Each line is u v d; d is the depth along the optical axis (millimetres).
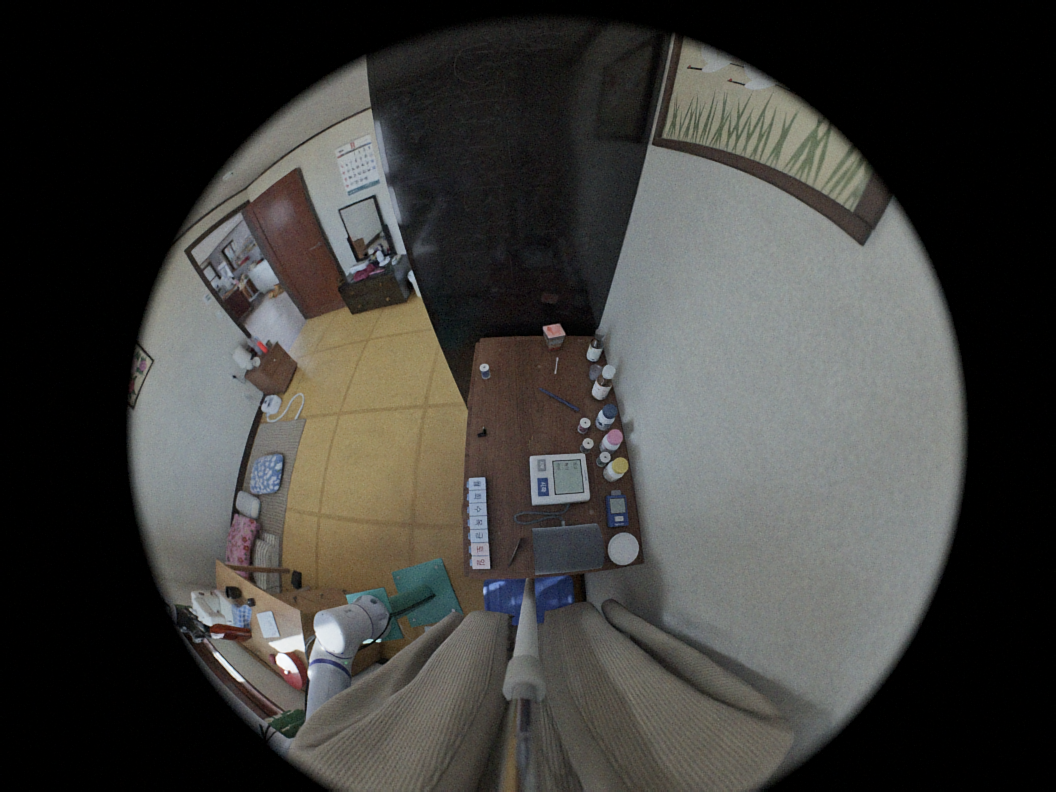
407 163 274
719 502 304
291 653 383
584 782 51
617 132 253
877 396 76
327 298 2097
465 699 170
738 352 255
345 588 1126
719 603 263
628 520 587
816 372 143
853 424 104
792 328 162
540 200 428
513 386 735
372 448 1581
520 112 212
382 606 679
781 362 187
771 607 168
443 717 127
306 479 1410
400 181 311
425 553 1320
